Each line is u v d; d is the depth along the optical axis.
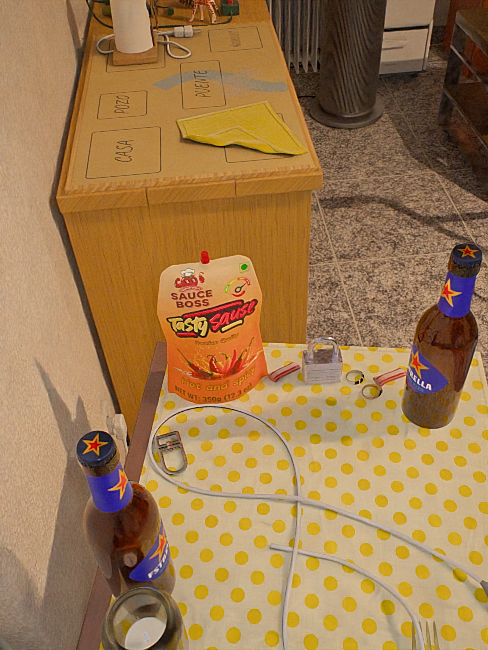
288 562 0.606
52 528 0.705
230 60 1.301
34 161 0.950
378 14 2.380
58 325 0.818
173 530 0.634
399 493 0.651
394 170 2.413
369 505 0.644
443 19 3.149
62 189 1.010
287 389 0.752
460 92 2.482
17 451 0.616
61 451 0.773
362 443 0.695
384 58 2.836
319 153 2.522
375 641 0.554
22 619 0.612
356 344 1.802
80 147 1.083
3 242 0.635
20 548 0.598
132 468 0.687
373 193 2.314
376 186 2.344
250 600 0.583
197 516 0.644
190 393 0.733
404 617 0.566
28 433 0.654
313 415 0.724
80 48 1.427
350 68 2.496
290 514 0.641
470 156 2.403
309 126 2.675
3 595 0.571
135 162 1.041
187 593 0.590
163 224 1.063
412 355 0.655
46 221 0.985
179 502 0.656
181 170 1.018
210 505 0.652
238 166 1.019
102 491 0.455
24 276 0.693
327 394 0.744
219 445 0.702
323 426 0.713
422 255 2.059
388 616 0.568
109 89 1.233
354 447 0.692
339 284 1.980
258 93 1.193
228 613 0.576
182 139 1.087
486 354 1.754
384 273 2.007
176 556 0.615
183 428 0.720
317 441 0.700
